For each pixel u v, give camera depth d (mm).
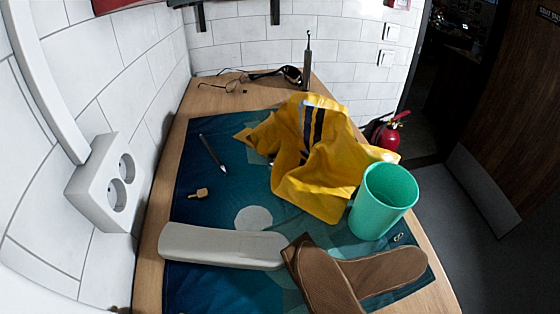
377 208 216
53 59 121
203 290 221
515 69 724
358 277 224
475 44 1357
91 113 195
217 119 502
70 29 137
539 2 356
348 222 292
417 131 1952
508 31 680
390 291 208
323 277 220
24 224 80
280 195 296
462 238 1037
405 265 227
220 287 226
